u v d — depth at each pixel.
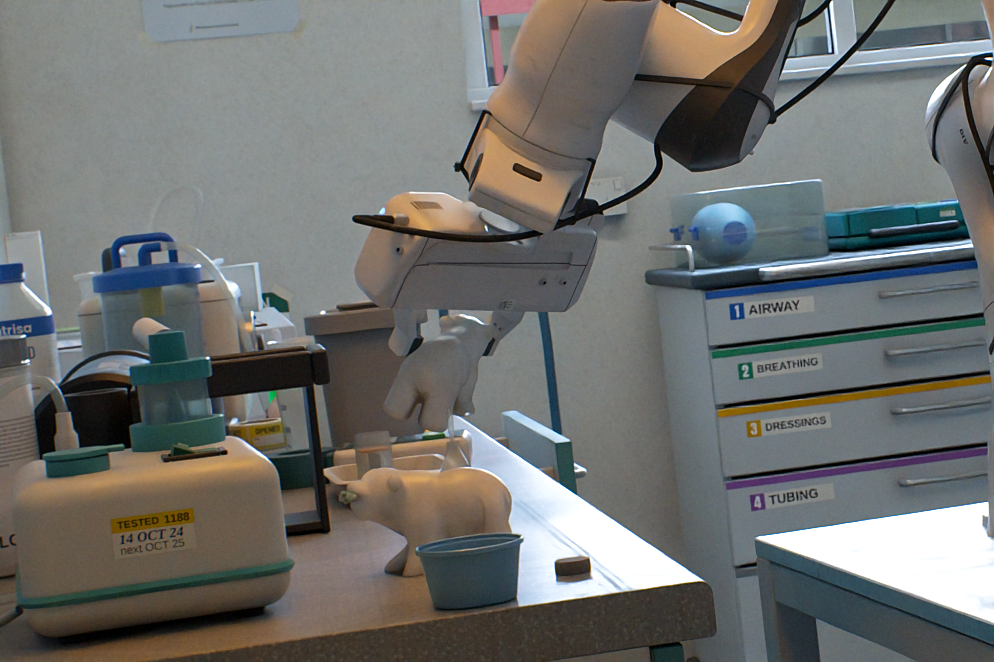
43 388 2.966
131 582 1.448
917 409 4.708
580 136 1.794
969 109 2.022
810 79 5.248
